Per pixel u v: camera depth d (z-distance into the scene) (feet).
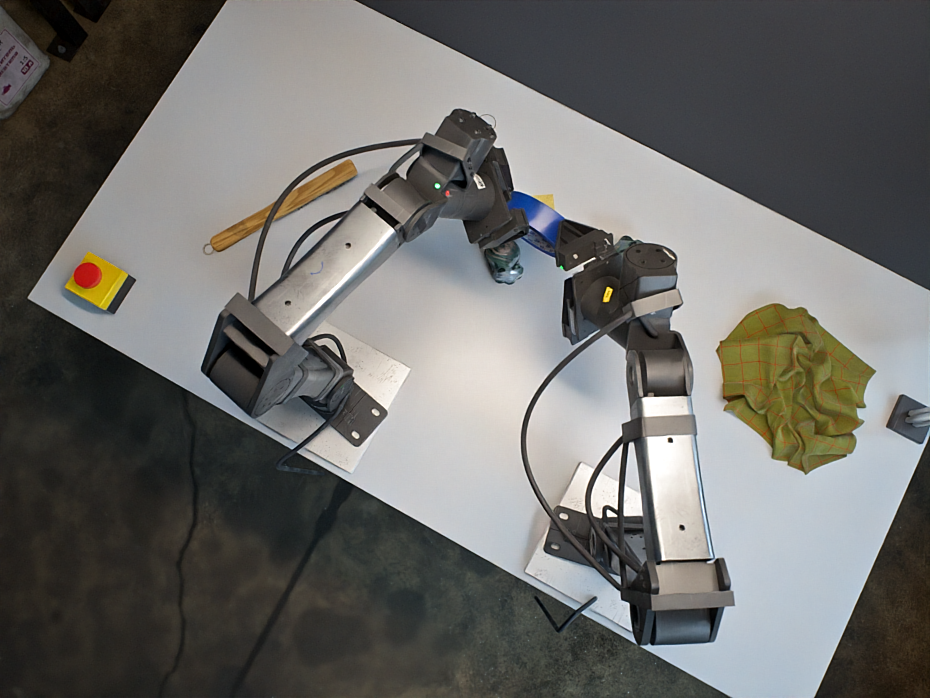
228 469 6.587
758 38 3.160
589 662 6.307
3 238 6.958
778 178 3.998
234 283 4.230
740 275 4.240
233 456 6.607
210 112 4.412
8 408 6.679
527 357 4.156
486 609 6.382
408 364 4.149
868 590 6.409
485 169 3.285
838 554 3.971
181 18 7.355
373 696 6.258
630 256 2.869
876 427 4.089
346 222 2.792
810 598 3.932
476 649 6.325
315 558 6.455
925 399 4.116
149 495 6.546
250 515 6.517
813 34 2.989
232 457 6.605
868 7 2.741
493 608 6.383
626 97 4.035
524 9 3.790
